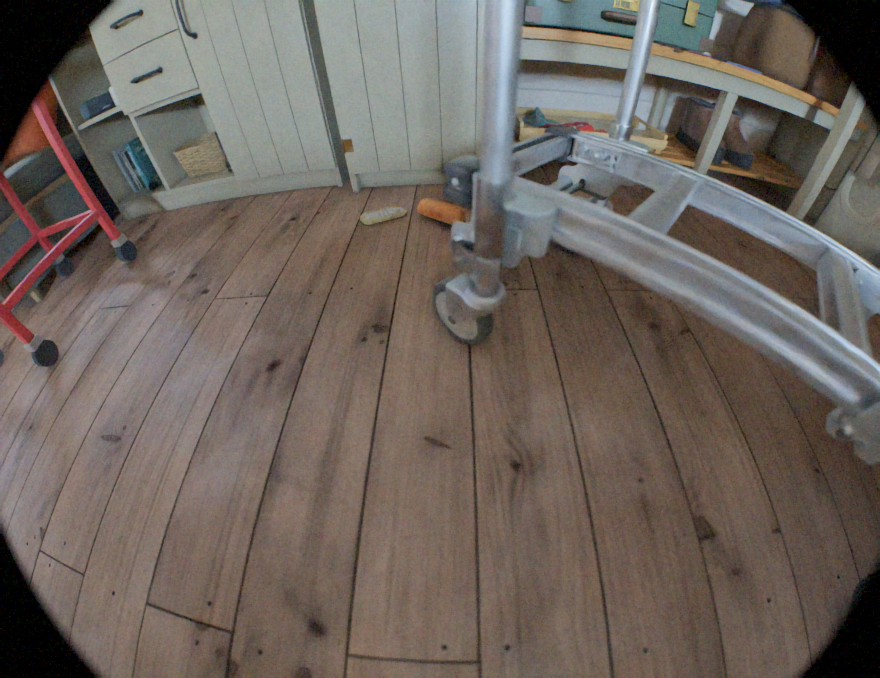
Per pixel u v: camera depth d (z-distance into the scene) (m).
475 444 0.445
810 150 0.867
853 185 0.583
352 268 0.716
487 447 0.441
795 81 0.618
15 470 0.380
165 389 0.513
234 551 0.350
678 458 0.413
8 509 0.328
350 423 0.470
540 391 0.496
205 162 0.969
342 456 0.437
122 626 0.265
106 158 0.879
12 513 0.326
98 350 0.584
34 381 0.528
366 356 0.551
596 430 0.450
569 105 1.099
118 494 0.384
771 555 0.308
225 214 0.957
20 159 0.680
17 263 0.634
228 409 0.487
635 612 0.298
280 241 0.812
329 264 0.730
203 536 0.359
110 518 0.358
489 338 0.569
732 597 0.287
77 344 0.601
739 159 0.879
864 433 0.191
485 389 0.502
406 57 0.676
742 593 0.287
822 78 0.578
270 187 1.020
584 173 0.565
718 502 0.366
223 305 0.655
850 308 0.233
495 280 0.416
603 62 0.670
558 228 0.353
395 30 0.624
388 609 0.316
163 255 0.824
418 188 0.979
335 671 0.271
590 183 0.570
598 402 0.479
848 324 0.216
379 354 0.553
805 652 0.216
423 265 0.712
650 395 0.486
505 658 0.280
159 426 0.464
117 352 0.577
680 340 0.552
